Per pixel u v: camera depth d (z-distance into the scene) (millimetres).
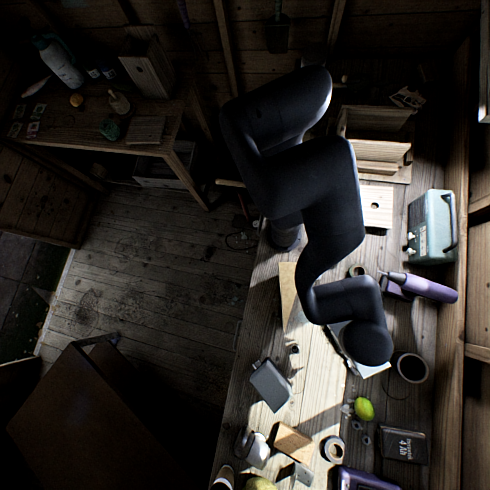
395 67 950
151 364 1720
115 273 1952
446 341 673
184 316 1758
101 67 1195
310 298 400
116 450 1214
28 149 1493
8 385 1734
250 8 941
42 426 1317
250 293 849
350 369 736
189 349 1694
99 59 1192
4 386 1708
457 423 597
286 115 320
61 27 1206
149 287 1865
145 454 1183
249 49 1101
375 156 806
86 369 1346
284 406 747
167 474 1144
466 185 723
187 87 1183
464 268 673
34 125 1318
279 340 795
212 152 1798
